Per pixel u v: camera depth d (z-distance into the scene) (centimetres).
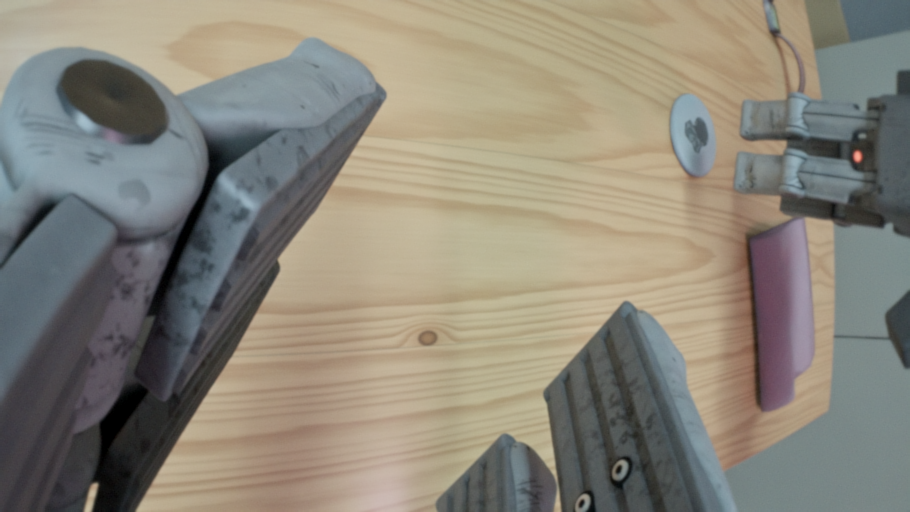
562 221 32.5
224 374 23.1
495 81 30.3
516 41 31.1
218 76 23.1
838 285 103.5
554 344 32.0
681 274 38.1
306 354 25.0
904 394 85.6
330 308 25.6
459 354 28.9
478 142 29.7
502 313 30.3
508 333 30.5
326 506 25.2
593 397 8.0
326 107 5.4
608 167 34.5
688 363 38.5
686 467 5.6
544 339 31.7
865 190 21.8
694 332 38.8
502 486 8.8
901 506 82.8
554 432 8.4
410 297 27.6
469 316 29.3
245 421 23.5
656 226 36.7
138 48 21.2
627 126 35.5
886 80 87.9
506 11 30.8
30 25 18.2
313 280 25.2
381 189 26.9
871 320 95.0
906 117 18.8
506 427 30.3
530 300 31.2
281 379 24.4
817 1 121.4
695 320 38.9
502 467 9.1
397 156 27.4
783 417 47.1
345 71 6.6
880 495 87.9
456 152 29.0
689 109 38.2
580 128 33.4
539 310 31.5
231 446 23.2
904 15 118.2
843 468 98.3
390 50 27.3
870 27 130.0
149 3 21.3
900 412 86.0
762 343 42.7
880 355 92.2
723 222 41.1
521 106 31.2
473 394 29.3
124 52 20.9
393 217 27.2
